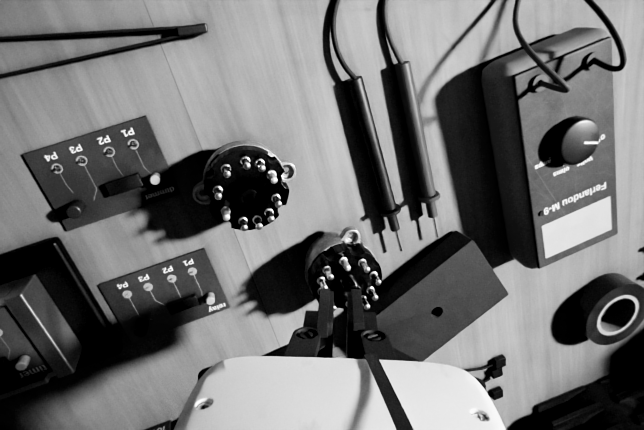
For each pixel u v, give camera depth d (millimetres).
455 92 296
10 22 226
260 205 257
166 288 301
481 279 333
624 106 330
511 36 290
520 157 291
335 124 285
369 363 158
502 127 287
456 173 320
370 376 150
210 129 269
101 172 263
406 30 273
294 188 296
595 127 280
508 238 340
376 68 278
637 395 424
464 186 325
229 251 303
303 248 315
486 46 289
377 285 297
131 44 242
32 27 229
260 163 240
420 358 349
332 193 303
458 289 332
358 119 281
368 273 292
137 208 277
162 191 275
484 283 335
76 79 243
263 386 144
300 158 289
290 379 148
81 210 260
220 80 260
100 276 289
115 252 285
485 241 349
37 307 258
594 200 314
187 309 310
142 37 242
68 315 283
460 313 341
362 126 281
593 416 421
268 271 315
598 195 313
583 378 442
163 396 336
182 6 241
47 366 269
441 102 296
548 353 416
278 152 284
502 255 358
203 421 130
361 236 322
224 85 261
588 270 387
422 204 323
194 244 295
